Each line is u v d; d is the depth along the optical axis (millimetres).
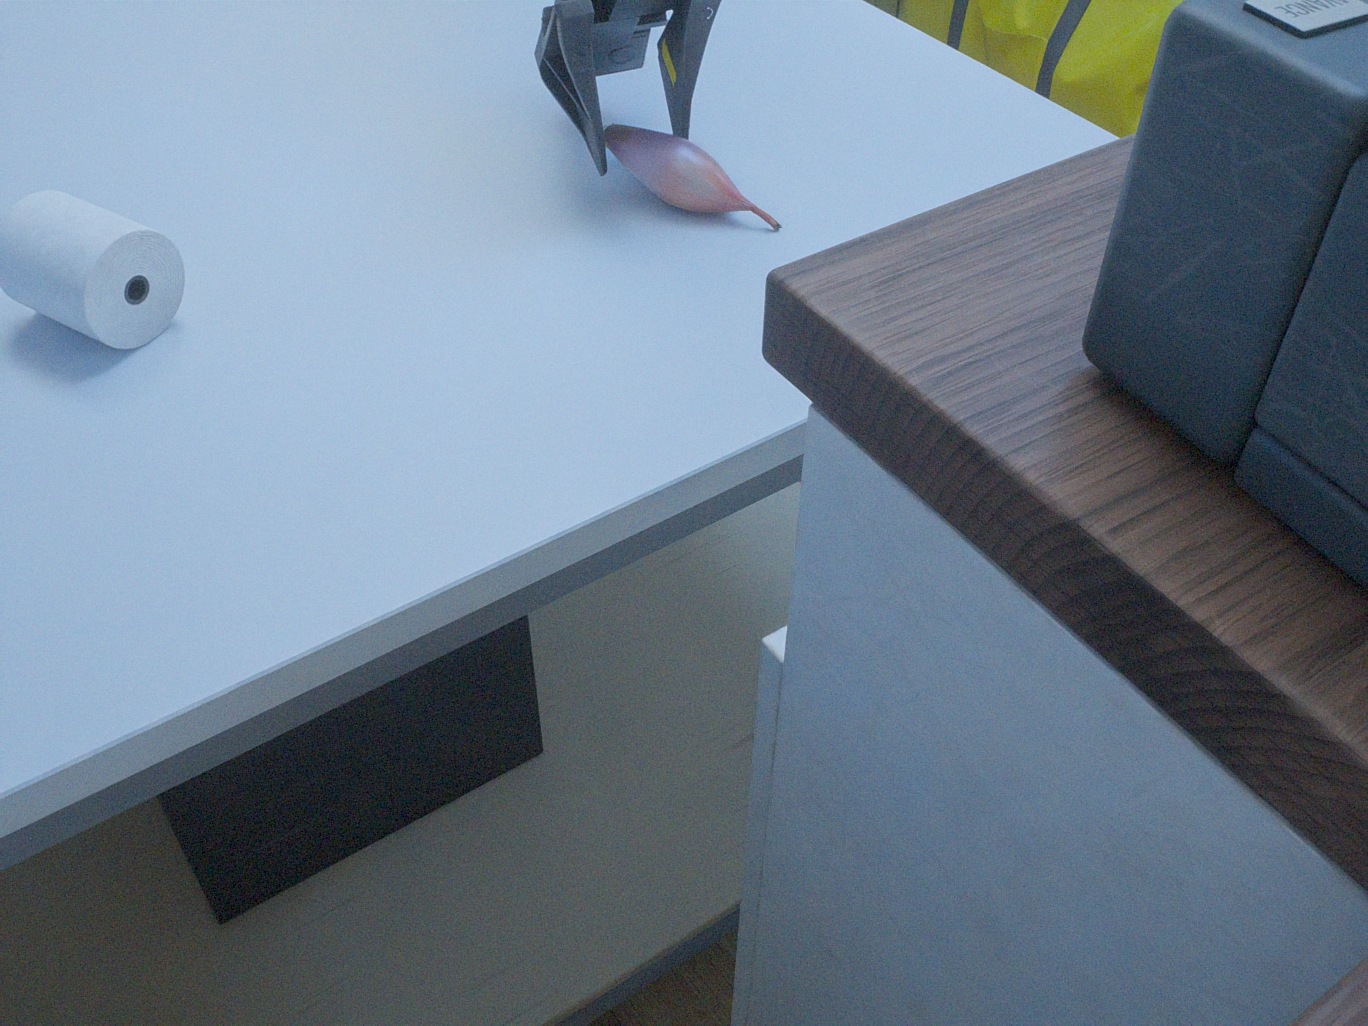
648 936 1012
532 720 1096
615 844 1071
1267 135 320
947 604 440
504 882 1045
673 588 1274
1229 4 331
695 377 707
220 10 1045
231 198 836
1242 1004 387
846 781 560
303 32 1015
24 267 693
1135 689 376
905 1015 604
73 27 1024
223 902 997
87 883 1037
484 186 848
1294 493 353
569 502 637
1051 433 395
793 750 594
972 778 470
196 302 754
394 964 993
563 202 834
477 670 1012
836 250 465
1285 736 330
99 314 688
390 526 624
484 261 786
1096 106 2184
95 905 1023
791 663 560
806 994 706
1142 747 382
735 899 1036
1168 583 351
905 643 474
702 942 1040
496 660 1018
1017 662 419
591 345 727
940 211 485
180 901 1028
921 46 1004
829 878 617
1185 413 379
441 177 856
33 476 647
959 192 848
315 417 681
